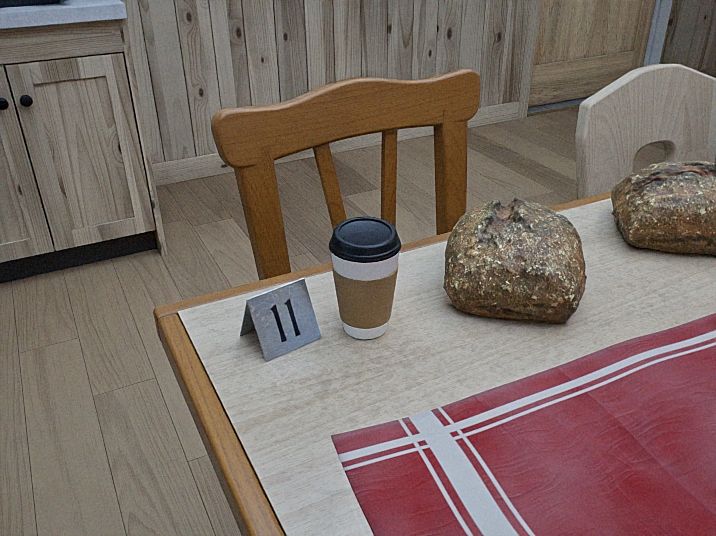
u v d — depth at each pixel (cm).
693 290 70.9
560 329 64.9
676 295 70.0
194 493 142.5
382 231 60.4
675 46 395.7
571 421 53.8
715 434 52.3
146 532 134.0
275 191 90.6
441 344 63.0
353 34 298.9
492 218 67.4
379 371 59.6
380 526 45.2
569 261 64.1
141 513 138.1
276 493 47.8
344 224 61.3
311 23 287.7
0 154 196.5
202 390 57.7
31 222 208.5
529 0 334.2
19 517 137.5
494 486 48.1
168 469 148.4
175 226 254.3
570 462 50.0
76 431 159.1
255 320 60.3
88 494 142.6
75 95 198.6
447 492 47.6
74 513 138.3
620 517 45.6
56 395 170.4
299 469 49.7
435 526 45.1
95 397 169.6
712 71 419.8
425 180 291.0
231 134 84.8
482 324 65.8
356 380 58.6
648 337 63.5
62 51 191.1
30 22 181.3
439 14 314.1
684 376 58.5
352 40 299.9
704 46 407.0
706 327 64.8
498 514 45.9
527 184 286.0
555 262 63.4
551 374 58.9
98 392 171.3
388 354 61.8
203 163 293.2
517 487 48.0
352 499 47.3
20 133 195.7
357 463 50.1
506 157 314.3
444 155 103.7
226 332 65.1
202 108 282.6
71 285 217.4
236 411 55.3
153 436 157.4
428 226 252.1
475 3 320.3
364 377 58.9
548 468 49.5
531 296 63.2
